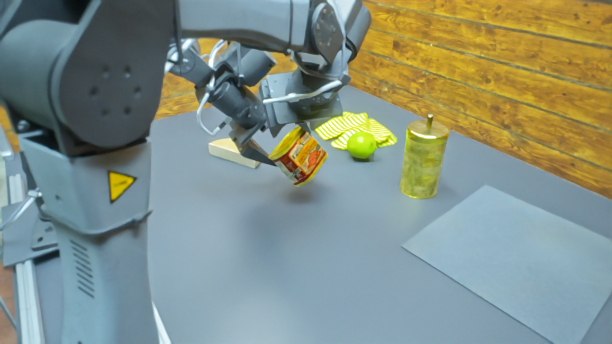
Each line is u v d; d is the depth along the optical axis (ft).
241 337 1.785
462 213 2.537
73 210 0.802
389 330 1.814
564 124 2.774
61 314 1.892
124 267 0.888
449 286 2.035
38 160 0.786
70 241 0.880
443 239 2.327
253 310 1.910
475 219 2.485
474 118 3.361
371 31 4.054
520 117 3.023
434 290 2.013
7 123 3.133
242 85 2.221
